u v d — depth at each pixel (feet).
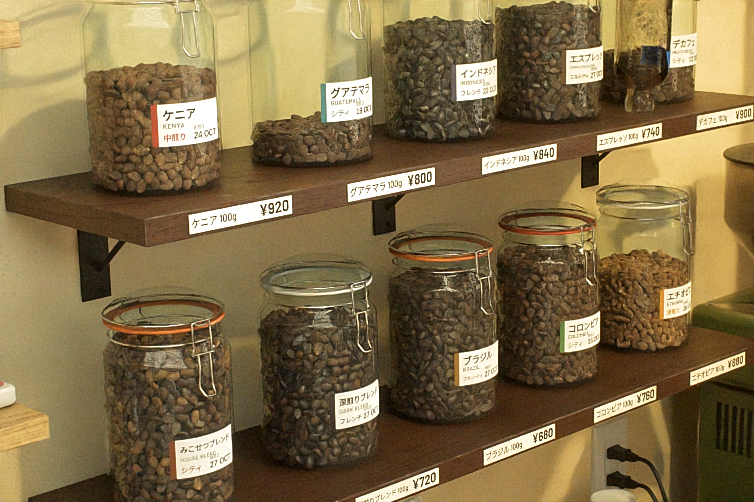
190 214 4.227
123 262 4.979
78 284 4.874
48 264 4.788
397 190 4.748
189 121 4.400
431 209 5.913
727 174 7.233
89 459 5.004
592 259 5.719
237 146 5.225
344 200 4.610
